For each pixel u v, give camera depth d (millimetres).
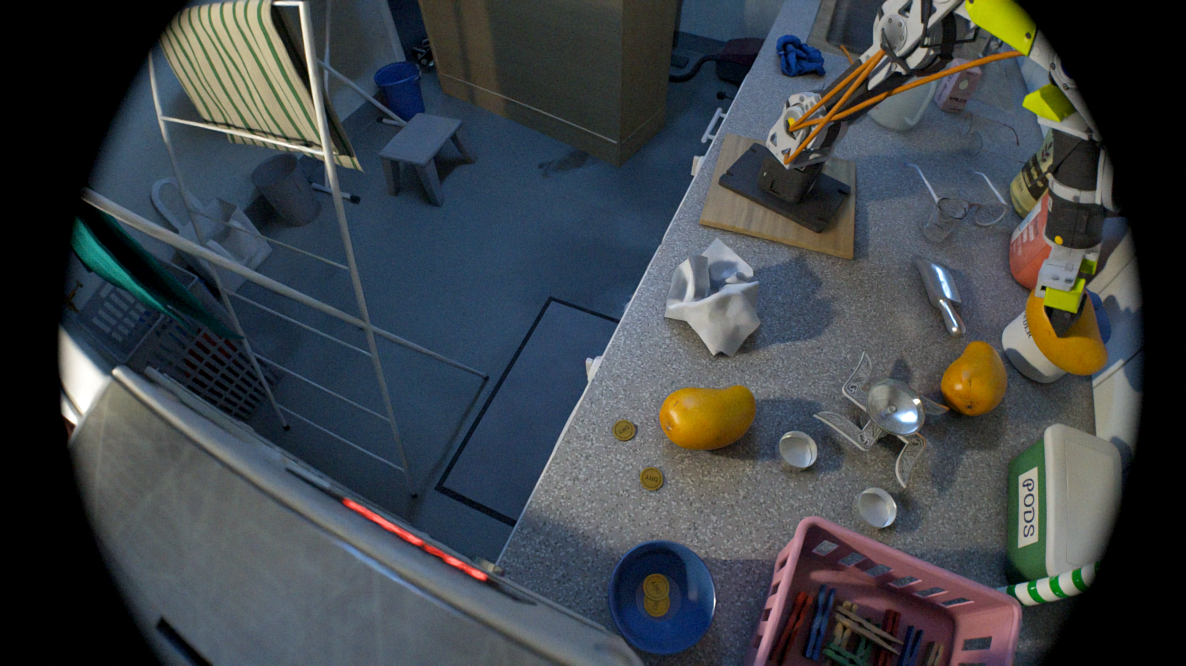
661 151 2223
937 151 819
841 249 673
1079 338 398
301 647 74
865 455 527
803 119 579
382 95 2400
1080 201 327
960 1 347
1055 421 540
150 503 85
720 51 2458
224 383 1374
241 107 806
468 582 96
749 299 600
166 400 100
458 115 2406
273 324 1735
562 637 77
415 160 1878
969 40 405
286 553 82
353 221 2012
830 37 1342
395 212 2034
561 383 1585
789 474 518
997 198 756
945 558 465
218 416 871
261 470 90
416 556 91
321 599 78
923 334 611
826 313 629
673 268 672
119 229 503
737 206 719
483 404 1557
